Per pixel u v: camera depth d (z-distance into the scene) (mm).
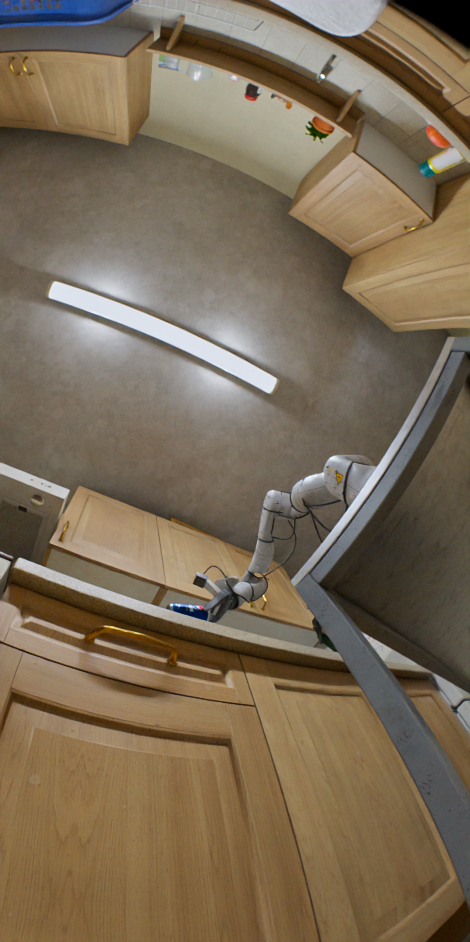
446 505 323
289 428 1965
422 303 1047
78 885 160
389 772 370
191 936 114
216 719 439
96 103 792
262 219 1470
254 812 287
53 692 387
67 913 125
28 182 1361
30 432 1968
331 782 348
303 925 110
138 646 551
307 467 2059
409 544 343
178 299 1689
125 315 1651
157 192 1422
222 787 323
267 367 1828
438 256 688
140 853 212
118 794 280
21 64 477
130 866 194
